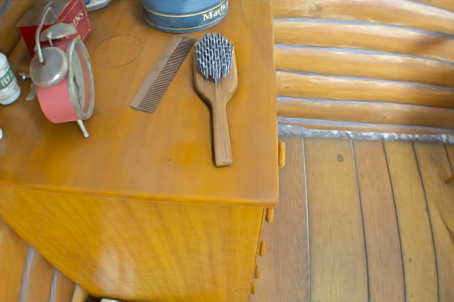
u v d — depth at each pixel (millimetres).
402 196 1638
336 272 1439
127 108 477
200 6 537
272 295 1393
